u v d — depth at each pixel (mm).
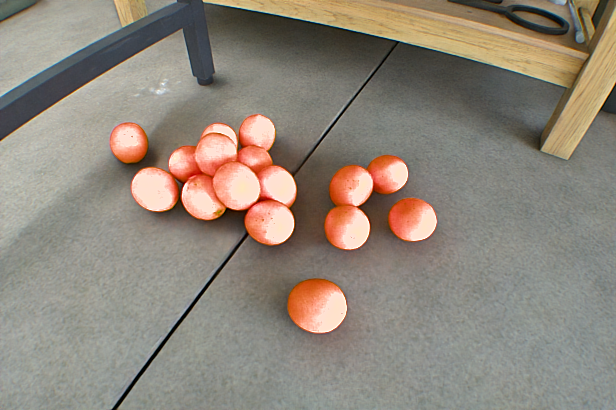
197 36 864
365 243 637
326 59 1094
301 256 615
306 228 656
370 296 569
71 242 618
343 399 468
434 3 781
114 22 1294
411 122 886
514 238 654
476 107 944
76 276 574
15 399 438
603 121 940
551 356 507
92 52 634
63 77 593
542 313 554
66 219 653
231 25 1258
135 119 866
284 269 597
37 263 586
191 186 614
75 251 606
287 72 1033
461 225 671
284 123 868
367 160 786
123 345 503
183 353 500
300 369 492
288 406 460
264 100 932
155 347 506
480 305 563
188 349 504
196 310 544
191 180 622
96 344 501
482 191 733
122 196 695
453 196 721
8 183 713
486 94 993
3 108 514
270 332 526
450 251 631
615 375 484
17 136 821
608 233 668
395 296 570
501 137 860
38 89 558
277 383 479
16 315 520
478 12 760
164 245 622
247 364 494
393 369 495
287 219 587
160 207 634
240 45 1147
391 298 568
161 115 879
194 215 627
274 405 460
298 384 479
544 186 750
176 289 567
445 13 740
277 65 1060
